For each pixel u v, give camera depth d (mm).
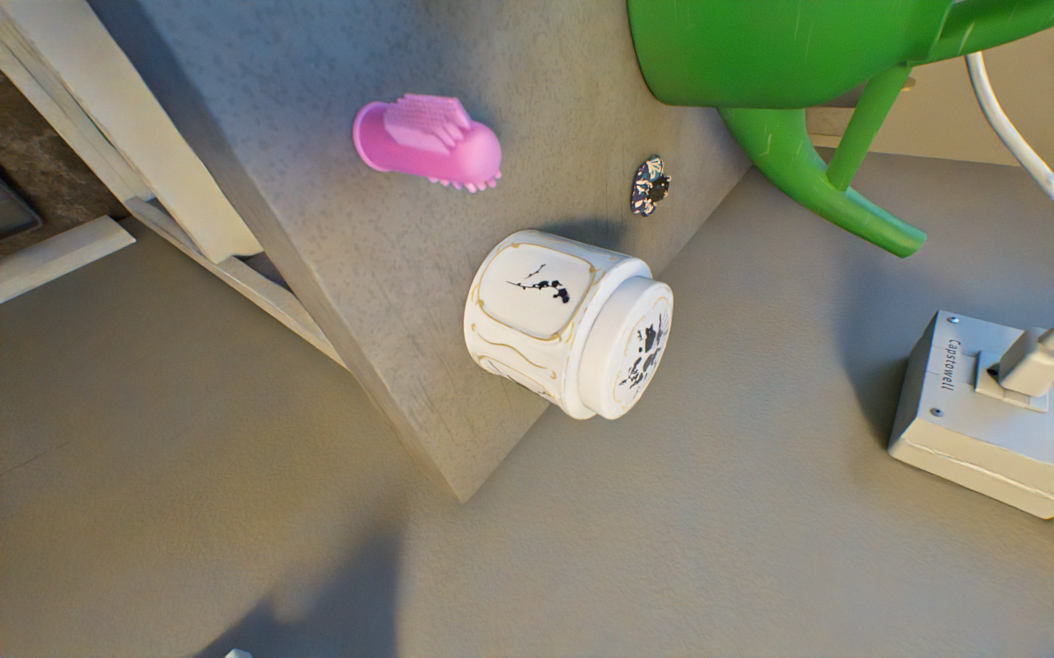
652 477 268
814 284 372
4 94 600
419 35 132
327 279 136
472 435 232
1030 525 220
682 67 219
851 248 400
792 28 177
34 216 650
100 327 492
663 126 286
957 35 179
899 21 169
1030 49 405
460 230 174
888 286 358
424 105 109
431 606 233
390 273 154
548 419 311
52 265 612
